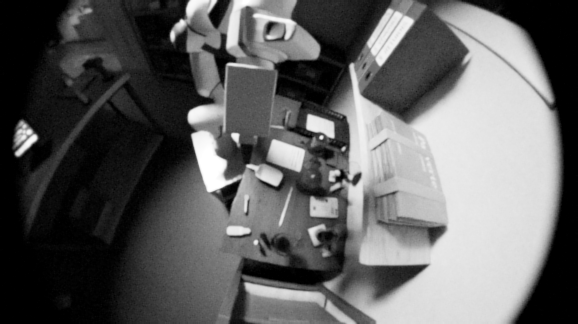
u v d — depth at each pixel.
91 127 1.136
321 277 0.734
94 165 1.012
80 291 0.508
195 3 0.232
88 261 0.666
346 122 0.929
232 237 0.551
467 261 0.178
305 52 0.144
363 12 1.030
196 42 0.380
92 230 0.642
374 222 0.268
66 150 0.355
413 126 0.440
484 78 0.193
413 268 0.298
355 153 0.818
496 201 0.158
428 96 0.384
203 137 0.900
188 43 0.369
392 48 0.303
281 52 0.161
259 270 0.904
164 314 0.743
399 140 0.299
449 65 0.273
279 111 0.897
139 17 1.138
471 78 0.230
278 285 0.579
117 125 0.874
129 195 0.895
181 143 1.403
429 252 0.267
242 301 0.433
